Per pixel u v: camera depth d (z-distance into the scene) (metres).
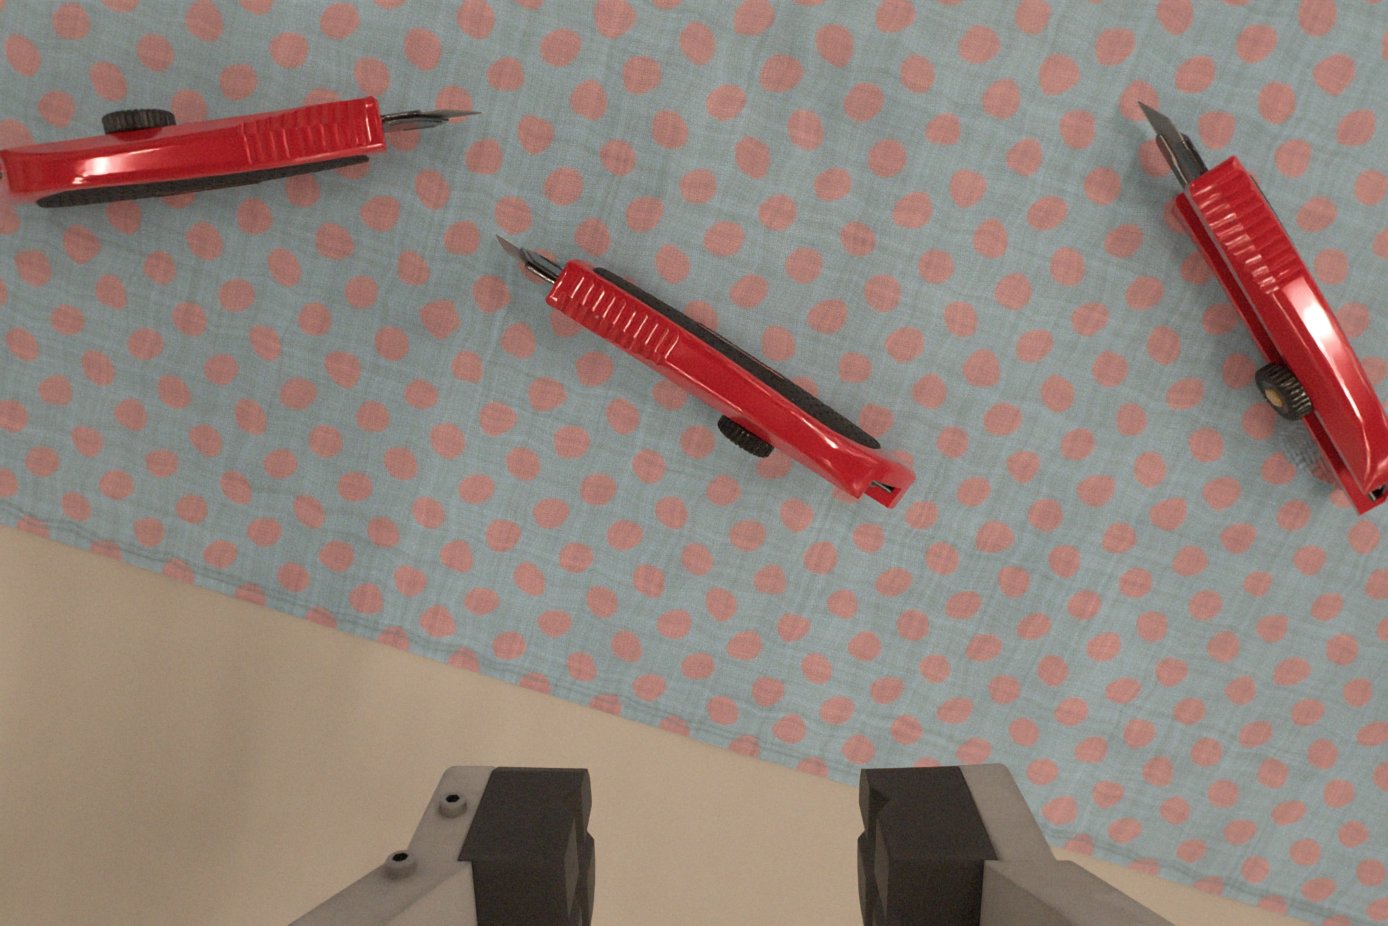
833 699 0.387
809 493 0.365
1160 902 0.409
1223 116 0.327
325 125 0.305
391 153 0.338
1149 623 0.375
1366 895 0.403
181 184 0.312
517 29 0.326
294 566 0.378
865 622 0.378
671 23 0.324
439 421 0.362
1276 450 0.354
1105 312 0.345
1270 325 0.315
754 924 0.417
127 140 0.304
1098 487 0.362
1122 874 0.406
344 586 0.380
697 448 0.362
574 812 0.094
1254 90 0.325
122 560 0.380
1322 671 0.378
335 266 0.348
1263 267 0.307
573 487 0.367
